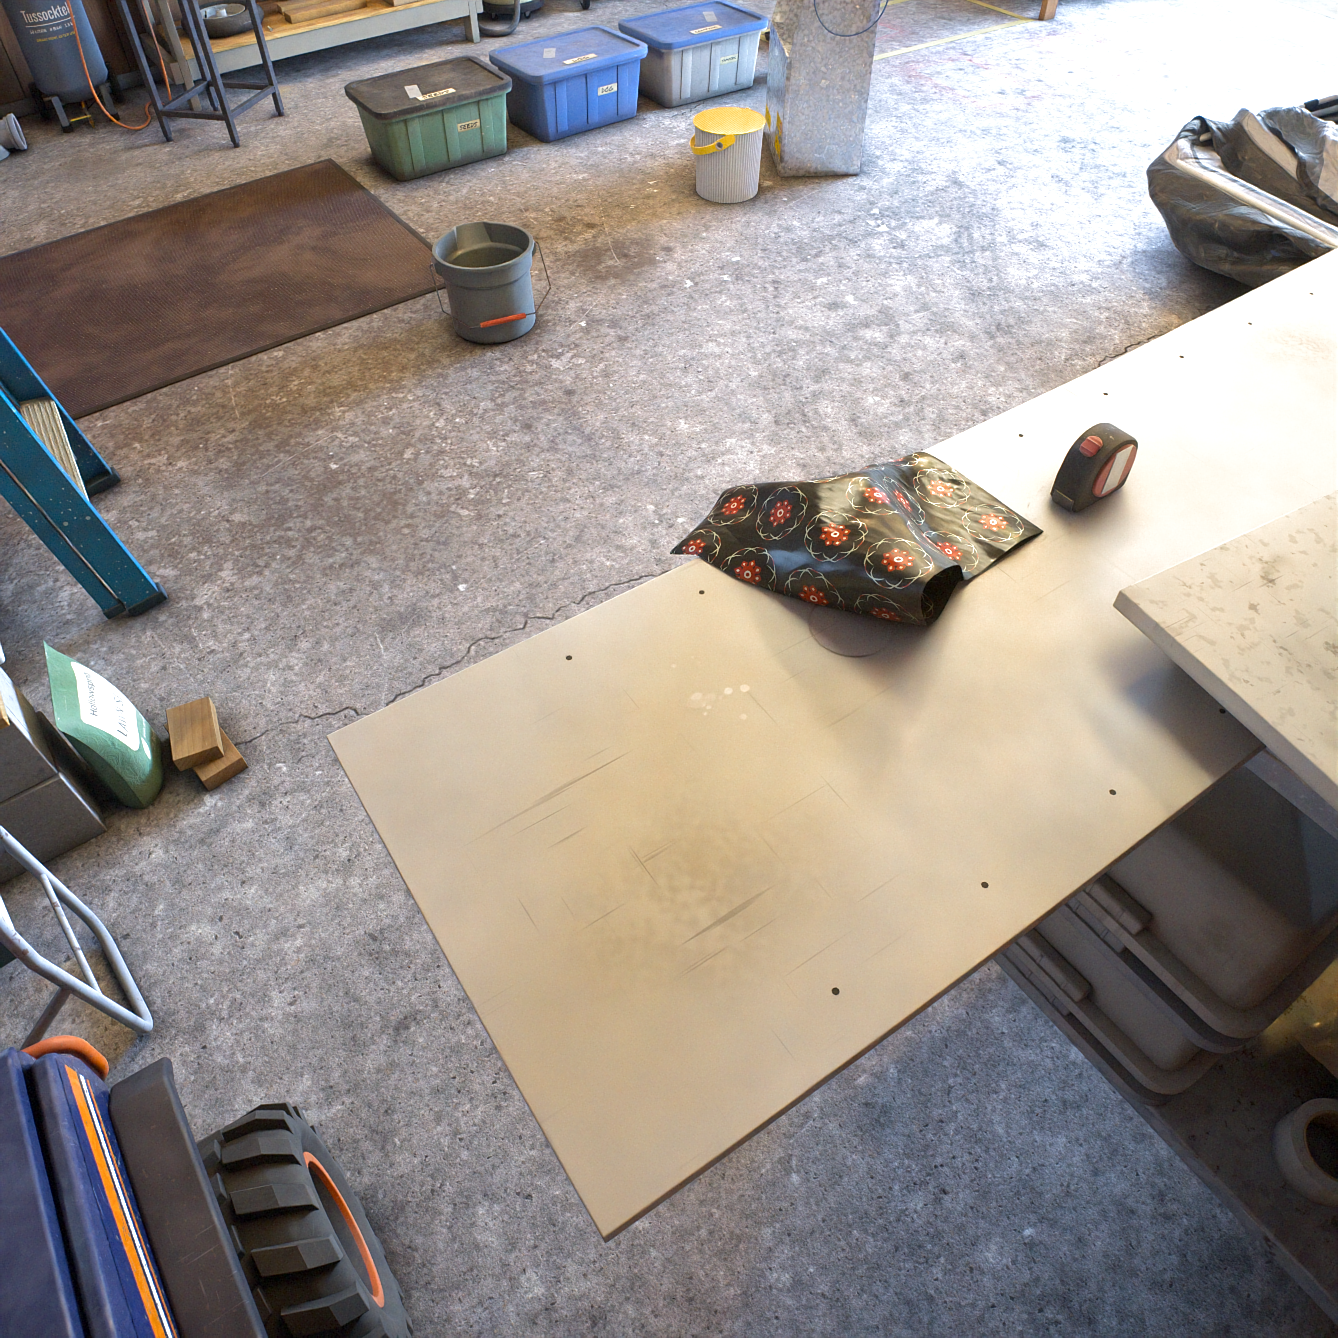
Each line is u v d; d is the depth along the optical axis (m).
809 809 0.675
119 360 2.938
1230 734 0.710
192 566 2.343
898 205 3.527
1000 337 2.943
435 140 3.671
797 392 2.765
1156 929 1.000
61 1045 1.144
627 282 3.182
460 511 2.455
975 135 3.946
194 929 1.731
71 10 3.821
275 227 3.490
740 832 0.665
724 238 3.372
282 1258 1.062
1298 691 0.667
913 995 0.589
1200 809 0.945
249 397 2.799
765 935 0.616
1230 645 0.695
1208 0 5.225
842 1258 1.384
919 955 0.605
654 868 0.648
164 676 2.118
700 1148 0.535
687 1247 1.397
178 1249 0.990
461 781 0.695
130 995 1.631
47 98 4.256
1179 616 0.714
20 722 1.648
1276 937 0.880
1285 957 0.889
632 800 0.682
